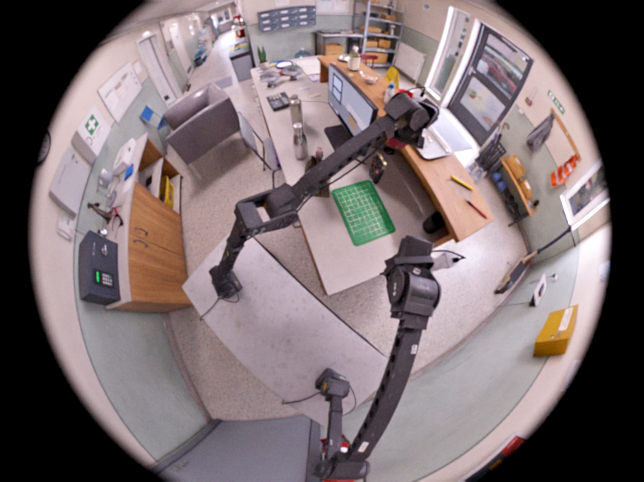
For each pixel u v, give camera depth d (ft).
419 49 6.061
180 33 5.367
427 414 2.134
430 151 2.310
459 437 0.911
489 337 3.379
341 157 1.296
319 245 2.755
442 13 2.290
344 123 2.978
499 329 3.319
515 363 1.598
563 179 1.854
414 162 2.266
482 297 4.670
